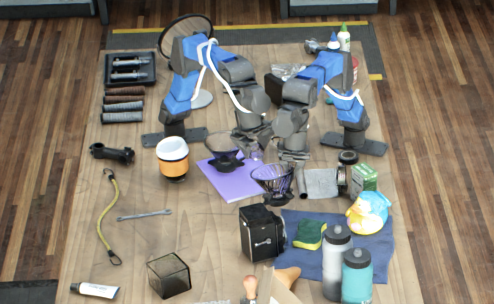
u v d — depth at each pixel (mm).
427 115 4873
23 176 4460
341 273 2493
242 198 2896
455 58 5315
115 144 3112
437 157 4593
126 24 5597
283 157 2582
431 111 4901
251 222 2582
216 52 2661
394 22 5632
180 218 2824
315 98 2555
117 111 3235
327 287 2535
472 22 5637
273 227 2617
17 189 4384
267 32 5525
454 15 5703
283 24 5606
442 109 4916
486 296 3860
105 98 3266
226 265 2666
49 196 4345
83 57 5302
